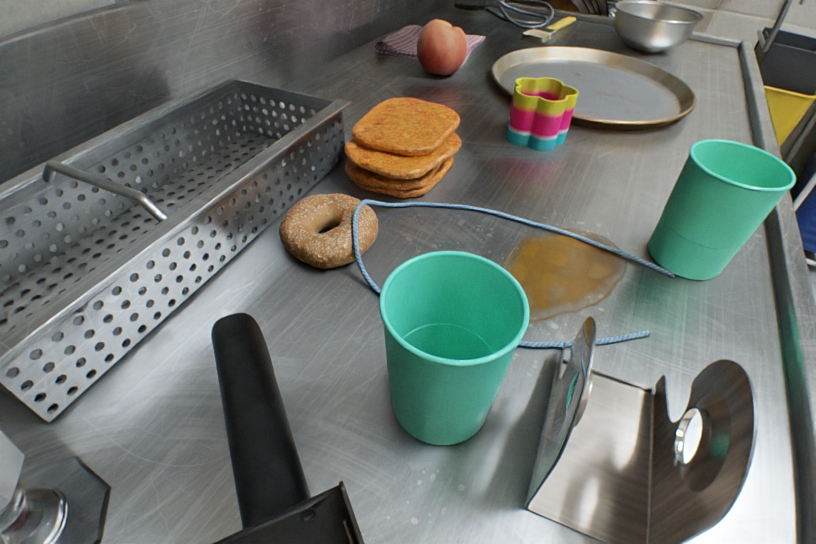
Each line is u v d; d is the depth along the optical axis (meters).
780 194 0.305
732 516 0.234
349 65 0.726
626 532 0.227
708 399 0.208
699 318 0.339
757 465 0.255
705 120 0.607
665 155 0.529
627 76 0.718
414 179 0.437
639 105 0.632
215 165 0.479
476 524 0.230
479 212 0.433
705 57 0.816
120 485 0.239
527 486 0.245
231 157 0.492
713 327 0.333
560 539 0.225
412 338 0.280
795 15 1.449
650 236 0.412
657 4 0.852
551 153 0.524
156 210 0.297
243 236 0.392
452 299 0.265
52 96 0.393
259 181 0.373
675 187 0.354
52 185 0.348
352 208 0.388
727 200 0.313
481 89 0.663
